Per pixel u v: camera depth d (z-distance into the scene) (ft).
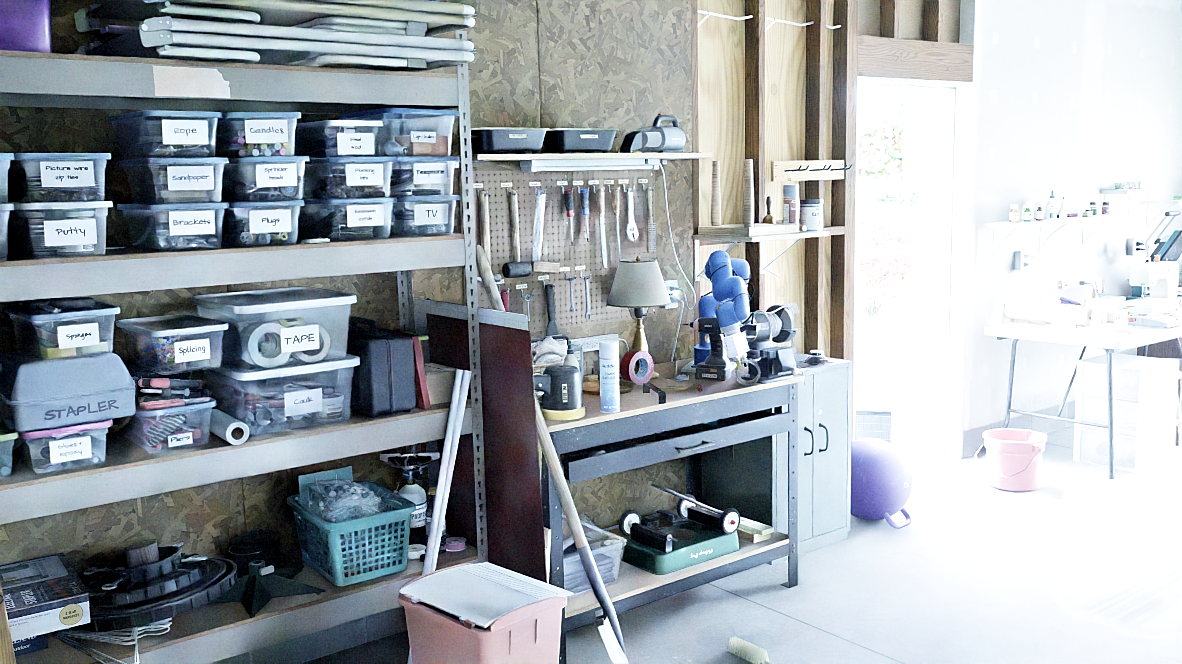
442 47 9.848
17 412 8.523
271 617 9.953
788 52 16.154
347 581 10.541
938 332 33.201
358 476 12.115
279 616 9.999
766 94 15.954
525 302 13.197
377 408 10.425
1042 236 20.561
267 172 9.622
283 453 9.860
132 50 9.419
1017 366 20.481
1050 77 20.159
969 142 18.782
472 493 11.663
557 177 13.308
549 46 13.135
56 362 8.738
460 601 8.549
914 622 12.587
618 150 13.964
